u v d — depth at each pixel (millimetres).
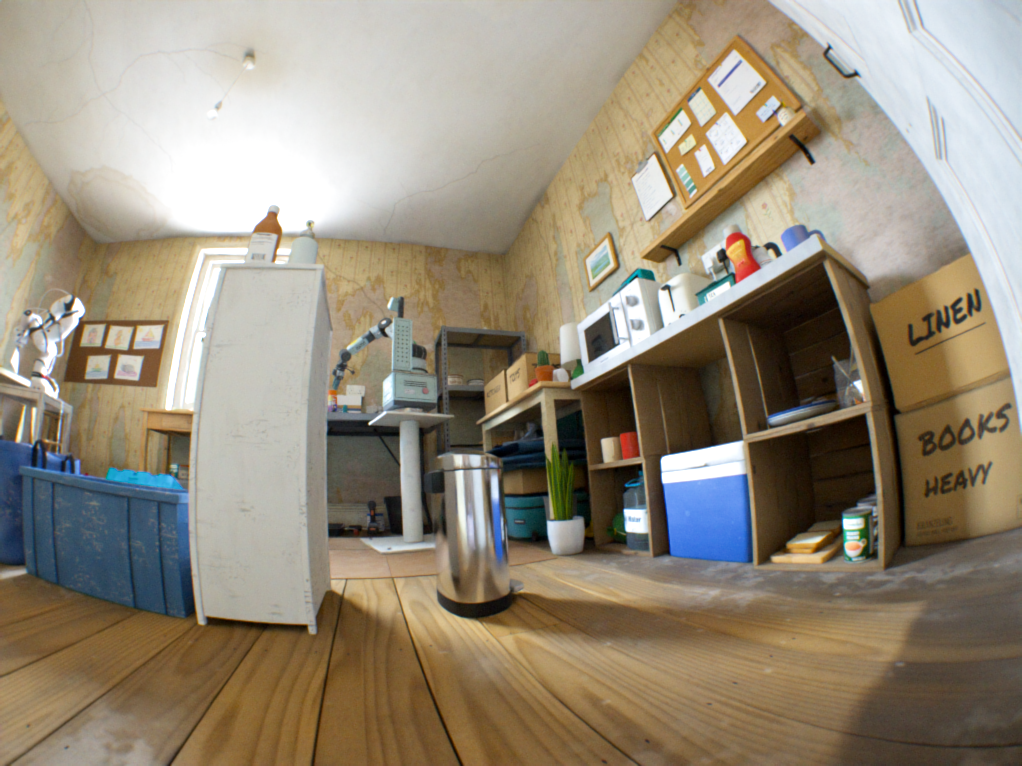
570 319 2508
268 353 717
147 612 461
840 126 691
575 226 2441
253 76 1501
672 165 1511
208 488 596
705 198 1223
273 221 847
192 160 1943
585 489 2074
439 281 3450
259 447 659
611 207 2035
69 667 169
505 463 1998
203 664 354
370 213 2975
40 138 977
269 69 1494
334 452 2720
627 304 1290
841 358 795
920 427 434
